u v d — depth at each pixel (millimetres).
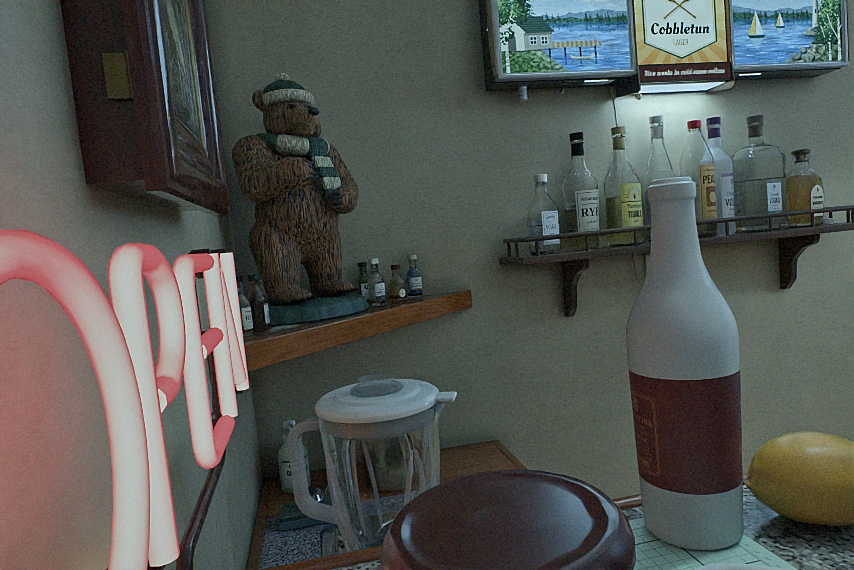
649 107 1511
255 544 1057
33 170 360
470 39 1402
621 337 1535
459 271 1432
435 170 1404
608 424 1542
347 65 1347
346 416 564
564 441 1519
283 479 1267
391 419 561
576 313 1504
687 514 432
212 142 735
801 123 1609
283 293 1114
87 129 444
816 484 434
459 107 1407
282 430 1367
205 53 739
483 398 1465
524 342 1479
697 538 431
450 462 1358
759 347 1625
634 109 1503
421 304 1274
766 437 1648
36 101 376
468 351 1450
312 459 1386
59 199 394
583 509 194
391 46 1365
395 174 1385
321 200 1146
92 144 445
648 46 1401
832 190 1643
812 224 1466
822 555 420
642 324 438
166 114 458
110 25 442
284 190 1071
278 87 1128
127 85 442
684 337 416
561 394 1509
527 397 1490
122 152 450
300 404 1372
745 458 1638
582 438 1529
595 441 1538
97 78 443
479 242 1438
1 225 315
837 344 1679
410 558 178
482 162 1427
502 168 1439
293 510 1127
